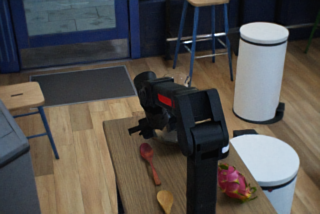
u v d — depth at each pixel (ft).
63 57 14.498
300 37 16.252
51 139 10.242
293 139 11.048
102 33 14.420
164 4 14.325
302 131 11.339
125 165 4.719
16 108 9.614
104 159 10.451
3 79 13.902
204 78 13.820
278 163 6.571
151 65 14.627
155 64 14.687
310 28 16.140
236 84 11.663
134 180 4.514
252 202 4.230
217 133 2.875
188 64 14.661
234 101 11.971
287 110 12.196
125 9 14.214
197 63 14.717
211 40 15.437
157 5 14.286
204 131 2.861
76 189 9.582
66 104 12.557
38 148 10.842
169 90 3.186
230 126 11.562
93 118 11.954
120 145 5.021
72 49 14.438
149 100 3.599
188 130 2.835
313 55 15.146
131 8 14.175
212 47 14.399
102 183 9.738
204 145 2.854
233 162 4.743
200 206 3.097
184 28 15.008
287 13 15.649
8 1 13.433
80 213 8.977
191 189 3.080
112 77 13.914
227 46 13.175
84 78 13.877
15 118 11.993
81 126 11.634
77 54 14.560
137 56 15.027
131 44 14.767
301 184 9.643
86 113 12.170
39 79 13.851
